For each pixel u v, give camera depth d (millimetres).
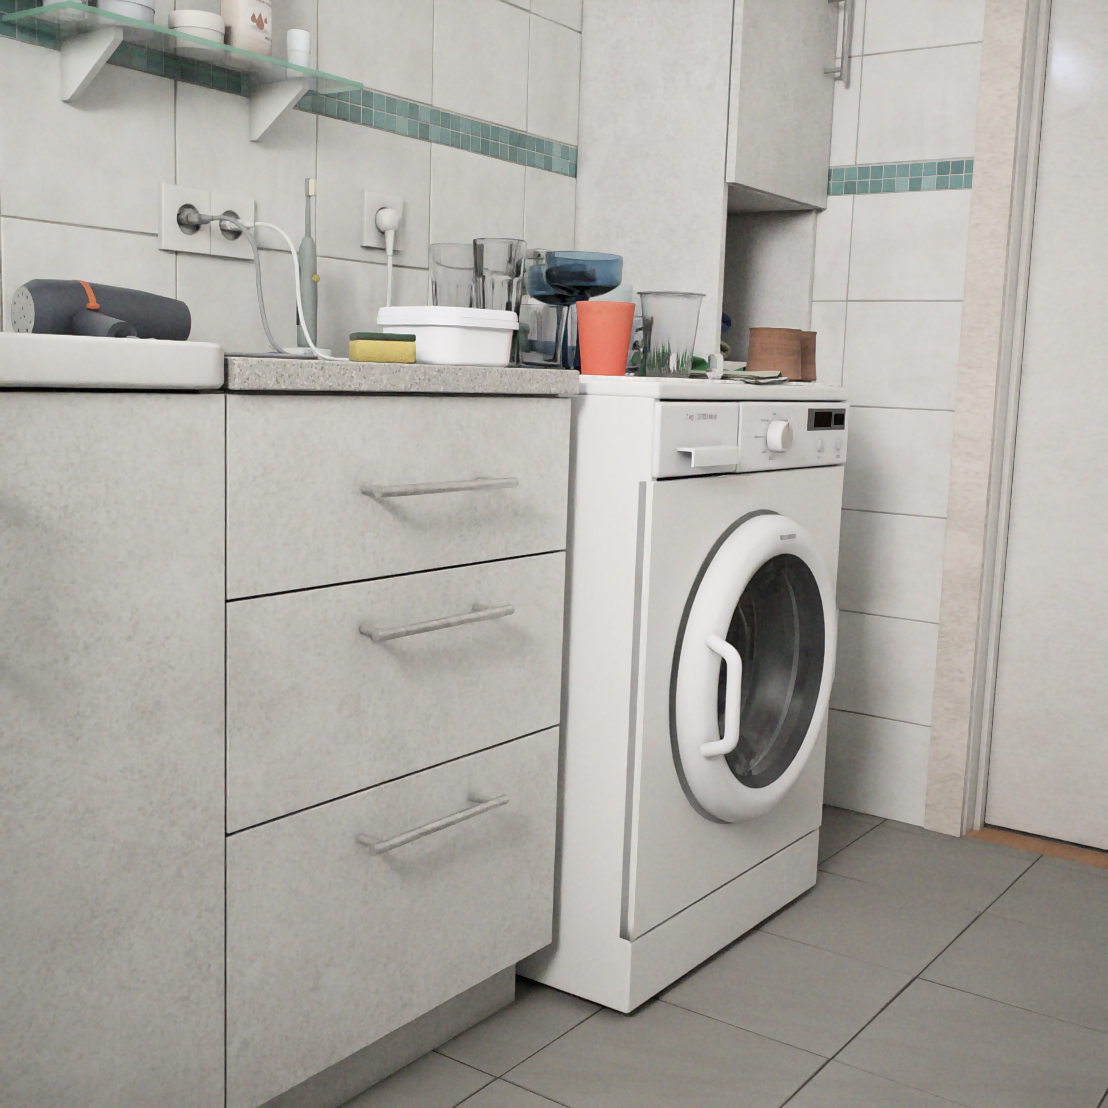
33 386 1055
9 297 1566
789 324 2637
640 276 2402
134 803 1187
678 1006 1827
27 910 1109
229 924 1296
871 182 2537
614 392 1683
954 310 2467
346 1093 1556
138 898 1202
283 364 1262
